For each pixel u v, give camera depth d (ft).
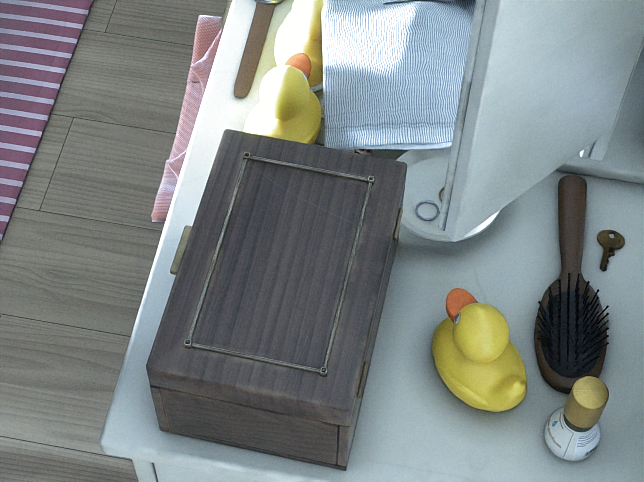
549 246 3.570
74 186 6.633
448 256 3.548
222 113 3.808
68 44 7.121
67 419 5.926
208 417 3.094
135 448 3.233
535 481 3.195
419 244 3.568
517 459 3.226
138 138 6.806
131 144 6.784
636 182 3.678
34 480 5.763
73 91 6.972
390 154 3.735
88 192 6.614
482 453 3.233
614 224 3.613
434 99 3.622
